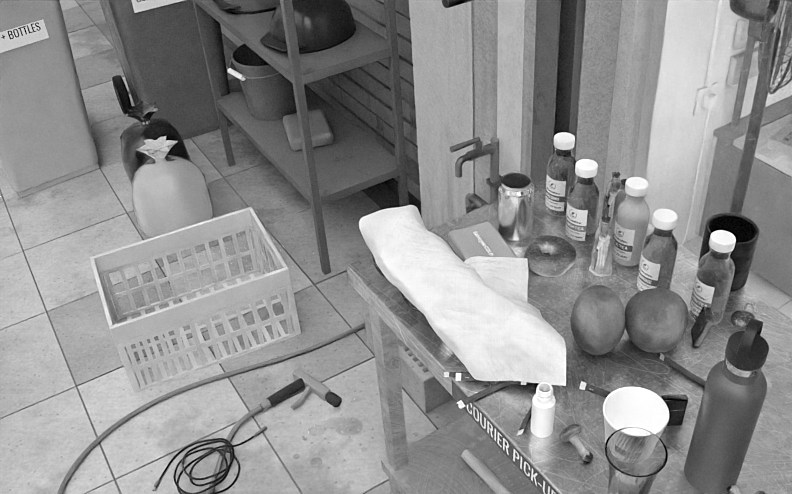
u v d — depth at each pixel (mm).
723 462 1046
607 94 1856
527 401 1248
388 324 1457
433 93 2375
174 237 2552
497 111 2120
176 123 3443
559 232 1573
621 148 1911
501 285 1424
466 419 1968
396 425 1772
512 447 1192
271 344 2498
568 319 1384
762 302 1384
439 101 2363
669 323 1252
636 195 1393
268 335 2525
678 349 1312
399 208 1461
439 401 2253
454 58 2204
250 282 2334
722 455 1038
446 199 2554
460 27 2122
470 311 1276
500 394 1263
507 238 1551
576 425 1166
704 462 1062
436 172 2544
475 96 2185
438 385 2213
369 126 3122
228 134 3238
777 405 1206
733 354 957
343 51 2418
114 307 2585
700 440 1053
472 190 2390
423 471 1856
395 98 2524
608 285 1445
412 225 1417
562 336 1353
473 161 2325
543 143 1866
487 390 1262
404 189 2737
